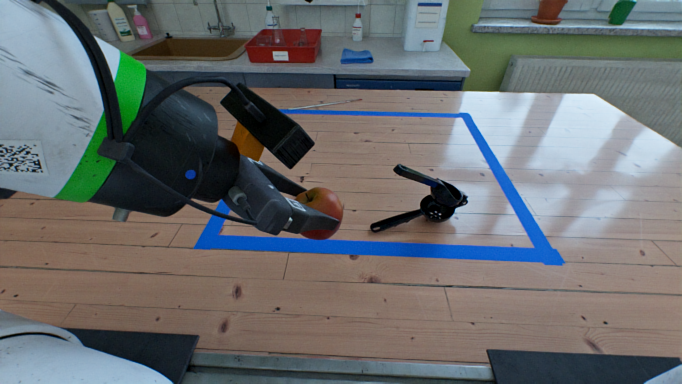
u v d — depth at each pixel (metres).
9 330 0.176
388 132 0.931
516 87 1.817
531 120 1.000
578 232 0.600
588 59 1.707
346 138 0.901
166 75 1.398
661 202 0.673
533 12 1.839
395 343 0.430
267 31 1.611
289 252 0.560
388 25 1.742
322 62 1.371
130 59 0.179
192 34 1.837
